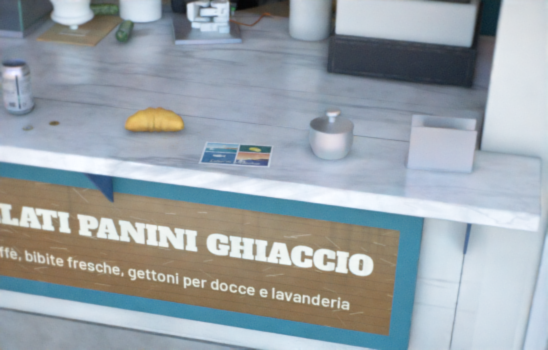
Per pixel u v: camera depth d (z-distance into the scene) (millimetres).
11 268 2551
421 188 1942
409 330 2353
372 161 2040
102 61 2499
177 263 2413
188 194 2300
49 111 2229
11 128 2148
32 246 2495
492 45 2649
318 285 2346
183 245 2380
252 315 2443
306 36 2649
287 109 2261
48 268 2521
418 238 2214
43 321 2647
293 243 2301
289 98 2316
